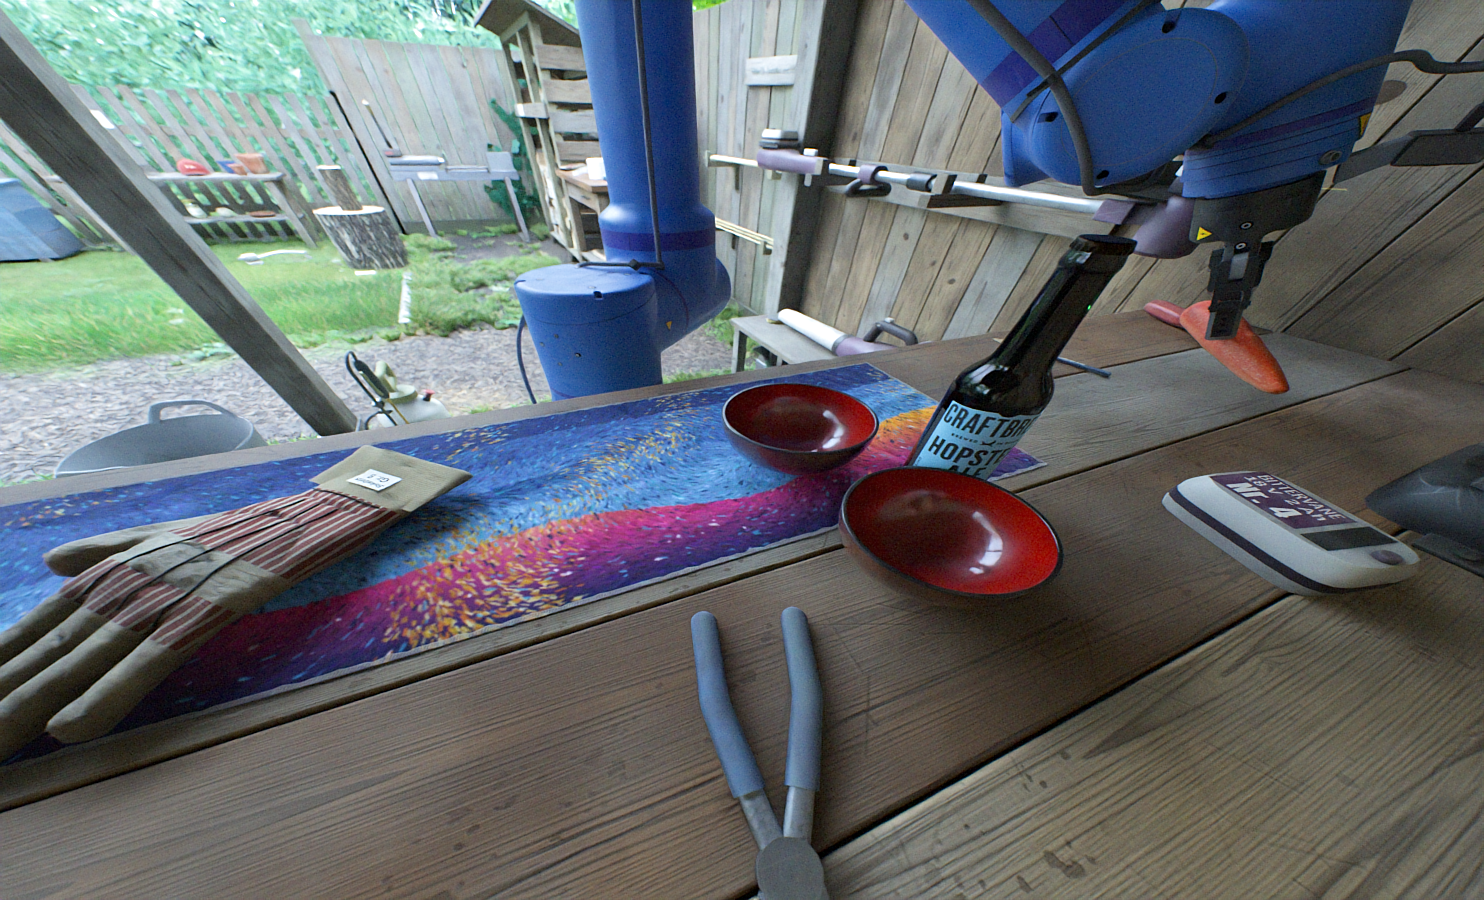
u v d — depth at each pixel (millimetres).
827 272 1589
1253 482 332
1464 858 188
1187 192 415
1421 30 528
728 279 727
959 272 1148
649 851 182
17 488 340
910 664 249
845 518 263
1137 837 190
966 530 307
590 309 490
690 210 582
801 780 194
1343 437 453
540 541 312
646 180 543
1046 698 236
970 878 178
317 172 3768
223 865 175
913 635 263
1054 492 371
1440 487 331
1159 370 569
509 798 195
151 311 2451
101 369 2039
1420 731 228
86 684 208
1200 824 195
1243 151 364
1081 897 175
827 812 194
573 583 285
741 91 1946
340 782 198
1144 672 265
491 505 339
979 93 963
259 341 1217
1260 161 362
